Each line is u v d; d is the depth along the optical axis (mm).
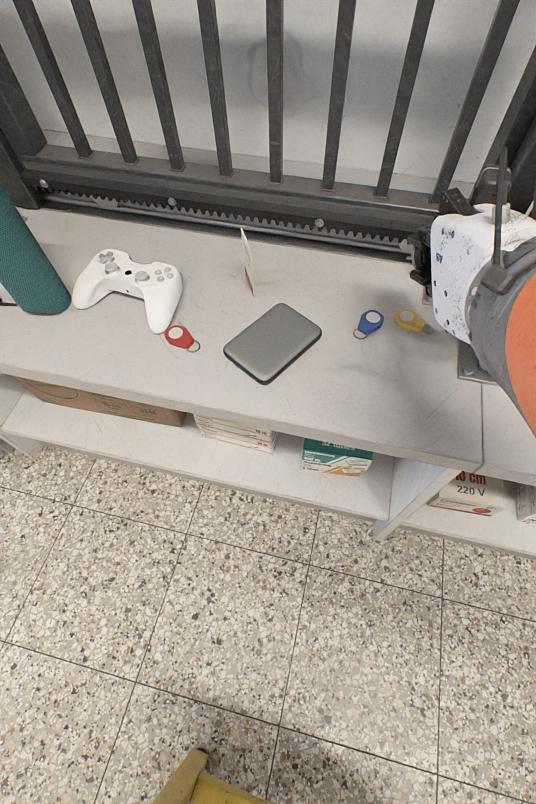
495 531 780
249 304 560
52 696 781
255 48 611
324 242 621
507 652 812
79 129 559
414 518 794
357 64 598
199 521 950
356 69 604
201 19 417
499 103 598
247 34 598
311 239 619
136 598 867
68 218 661
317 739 745
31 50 687
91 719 762
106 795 708
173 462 859
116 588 878
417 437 454
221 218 654
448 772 720
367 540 925
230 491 987
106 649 820
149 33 438
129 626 841
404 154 689
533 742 740
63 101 524
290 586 877
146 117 738
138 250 620
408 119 643
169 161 584
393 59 583
